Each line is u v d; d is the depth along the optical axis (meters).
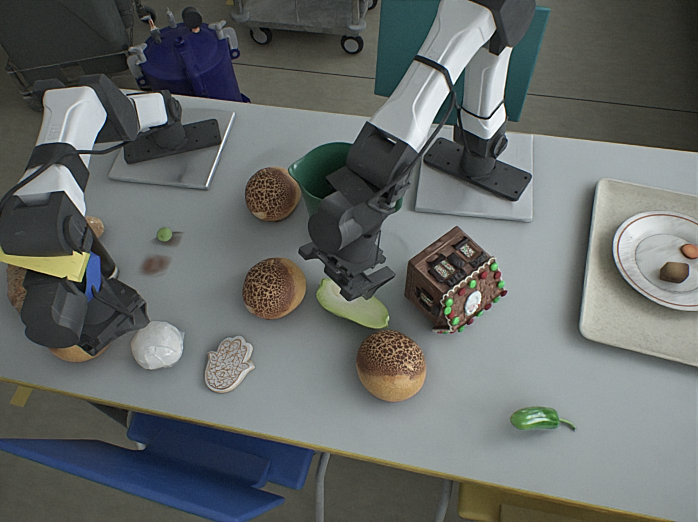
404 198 1.068
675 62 2.265
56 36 2.091
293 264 0.946
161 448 1.096
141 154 1.144
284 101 2.299
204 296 0.984
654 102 2.156
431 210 1.039
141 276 1.015
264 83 2.364
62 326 0.618
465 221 1.031
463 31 0.661
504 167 1.063
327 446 0.833
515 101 1.357
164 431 1.141
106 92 0.738
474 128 0.920
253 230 1.052
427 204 1.042
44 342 0.642
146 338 0.881
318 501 1.178
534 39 1.246
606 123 2.116
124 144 0.828
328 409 0.862
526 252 0.987
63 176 0.641
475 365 0.884
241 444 1.120
